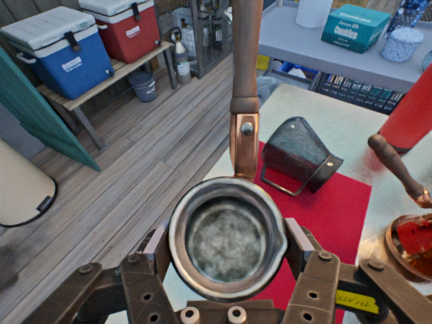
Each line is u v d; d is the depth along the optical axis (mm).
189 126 1790
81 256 1202
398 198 420
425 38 809
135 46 1576
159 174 1516
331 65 707
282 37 858
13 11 1265
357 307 89
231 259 219
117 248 1222
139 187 1458
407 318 69
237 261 219
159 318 64
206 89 2087
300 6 882
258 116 133
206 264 218
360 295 88
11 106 1327
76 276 90
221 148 1637
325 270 89
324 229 386
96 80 1436
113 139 1733
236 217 236
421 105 402
